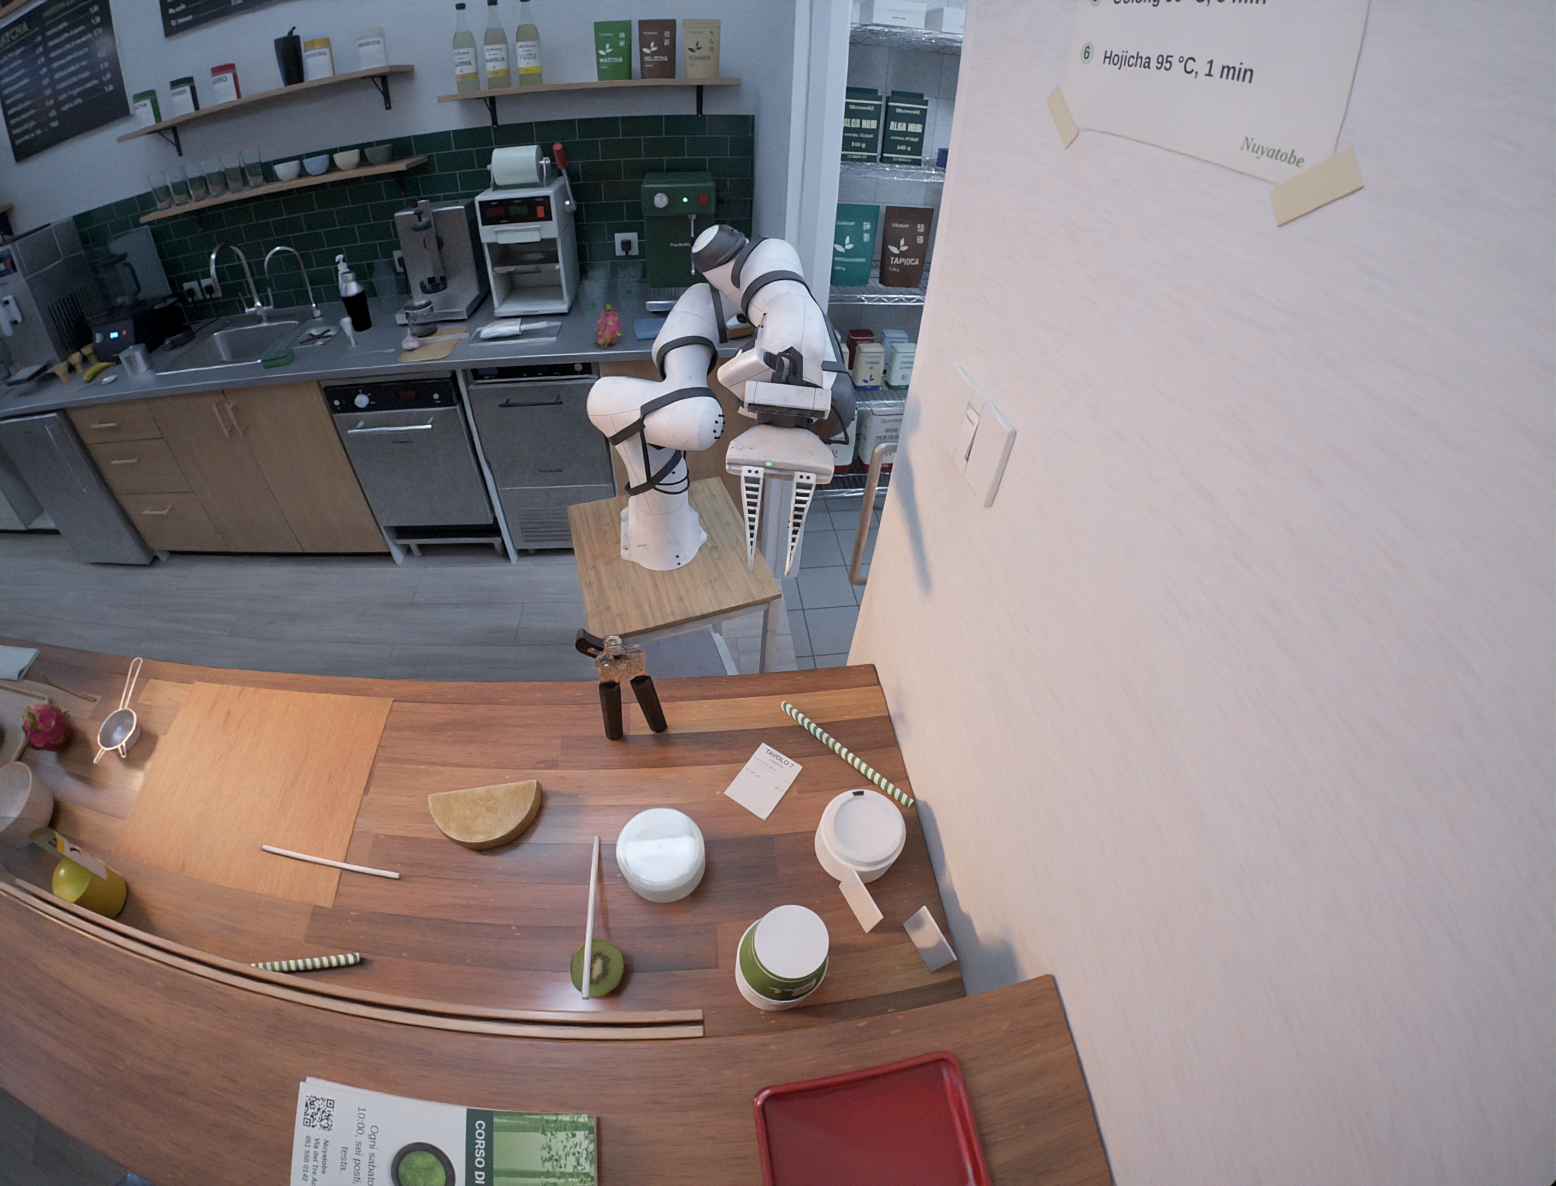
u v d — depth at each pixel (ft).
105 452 5.396
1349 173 0.486
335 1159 0.624
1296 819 0.563
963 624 1.732
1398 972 0.330
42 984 0.668
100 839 1.525
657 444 3.325
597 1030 0.997
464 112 5.661
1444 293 0.392
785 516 6.419
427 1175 0.650
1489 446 0.354
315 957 1.437
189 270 6.111
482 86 5.524
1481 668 0.345
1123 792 0.956
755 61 5.682
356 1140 0.674
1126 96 0.870
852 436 7.572
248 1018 0.847
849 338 7.182
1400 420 0.467
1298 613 0.617
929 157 6.432
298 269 6.405
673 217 5.859
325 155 5.444
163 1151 0.488
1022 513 1.391
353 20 4.844
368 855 1.788
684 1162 0.767
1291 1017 0.456
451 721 2.316
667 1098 0.882
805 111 4.042
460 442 5.865
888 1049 0.965
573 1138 0.772
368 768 2.082
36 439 4.958
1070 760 1.145
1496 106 0.275
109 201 5.298
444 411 5.629
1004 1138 0.766
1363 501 0.522
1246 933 0.593
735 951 1.641
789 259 3.106
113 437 5.296
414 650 5.923
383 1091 0.801
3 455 5.944
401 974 1.459
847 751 2.243
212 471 5.769
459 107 5.620
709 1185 0.727
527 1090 0.867
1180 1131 0.548
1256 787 0.647
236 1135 0.604
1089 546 1.121
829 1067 0.940
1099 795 1.029
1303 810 0.555
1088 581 1.123
